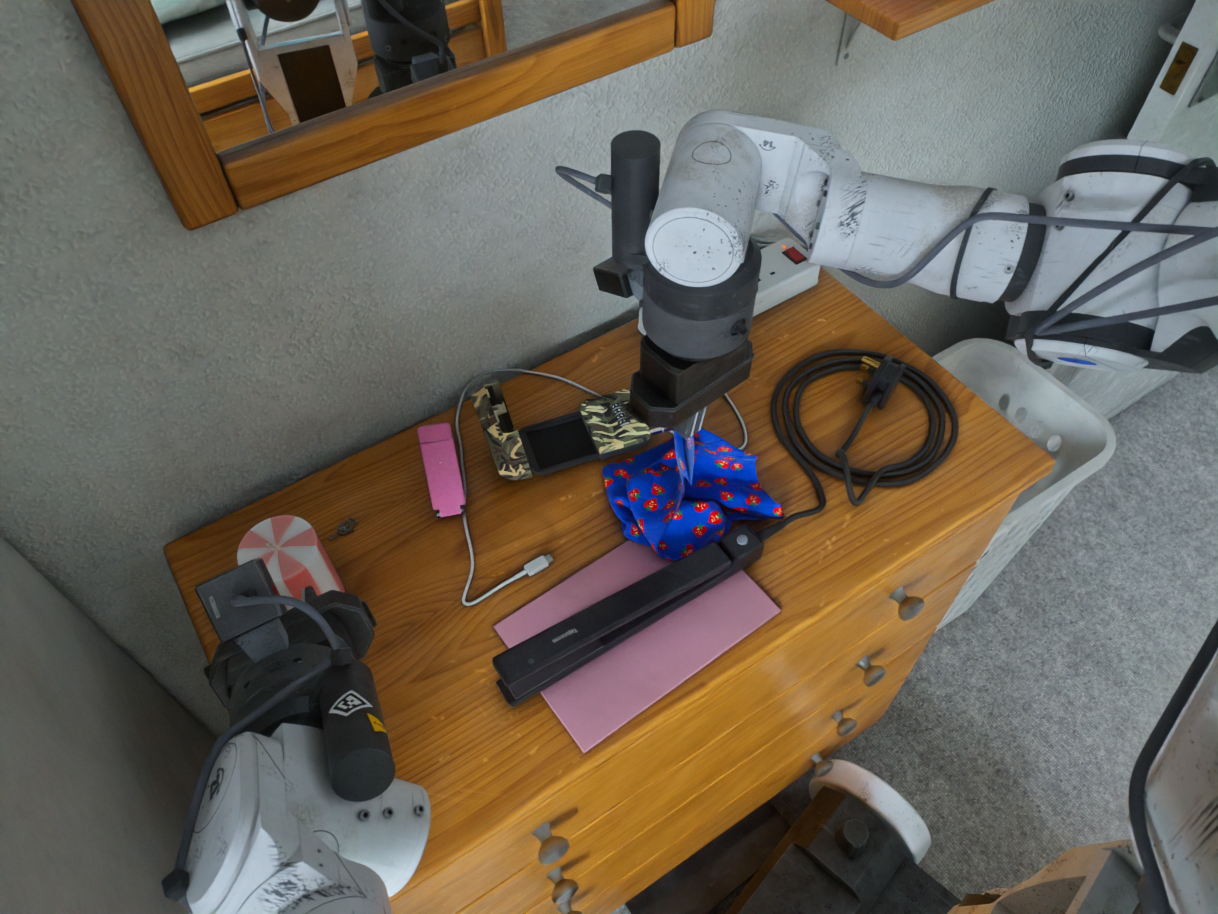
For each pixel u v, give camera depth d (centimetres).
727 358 73.9
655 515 88.5
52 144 62.8
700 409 76.1
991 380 153.2
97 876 63.0
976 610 176.7
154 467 87.2
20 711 64.8
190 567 89.3
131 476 86.4
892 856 131.7
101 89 62.1
